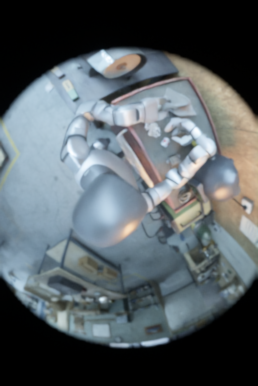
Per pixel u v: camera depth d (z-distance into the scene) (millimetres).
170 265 2820
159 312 2257
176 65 311
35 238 1690
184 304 3672
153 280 3147
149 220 1888
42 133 1031
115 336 1858
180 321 2924
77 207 172
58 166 1271
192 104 408
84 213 158
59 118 1007
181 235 1198
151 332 1703
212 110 407
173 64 309
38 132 1008
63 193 1439
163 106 379
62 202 1492
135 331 1903
